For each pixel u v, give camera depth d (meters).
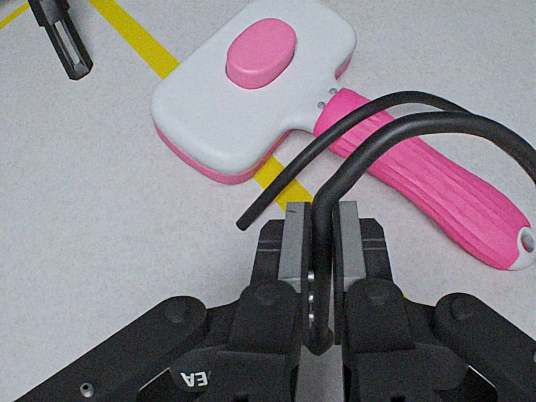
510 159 0.219
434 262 0.202
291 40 0.203
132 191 0.236
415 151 0.191
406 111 0.239
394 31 0.266
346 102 0.199
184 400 0.094
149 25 0.293
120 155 0.247
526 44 0.255
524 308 0.185
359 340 0.082
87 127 0.259
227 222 0.222
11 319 0.211
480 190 0.186
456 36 0.261
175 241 0.221
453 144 0.227
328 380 0.185
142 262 0.218
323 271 0.132
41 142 0.260
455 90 0.242
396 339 0.081
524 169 0.216
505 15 0.268
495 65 0.248
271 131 0.204
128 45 0.287
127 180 0.239
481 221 0.181
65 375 0.077
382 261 0.109
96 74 0.279
